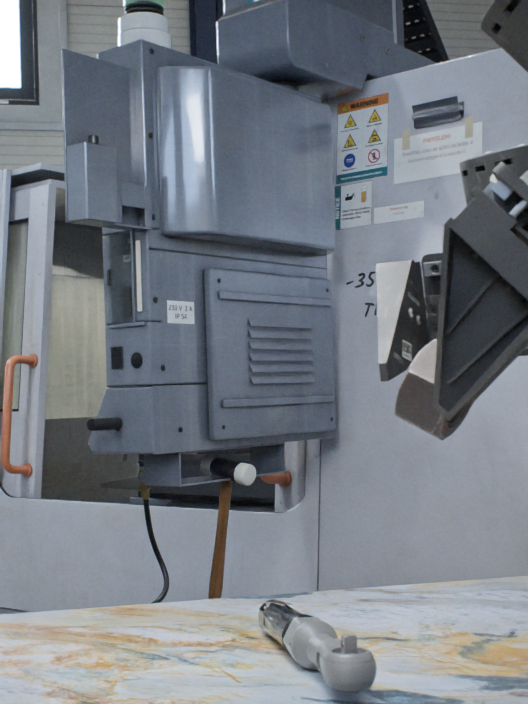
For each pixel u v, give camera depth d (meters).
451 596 1.166
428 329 0.710
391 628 1.022
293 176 2.087
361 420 2.297
